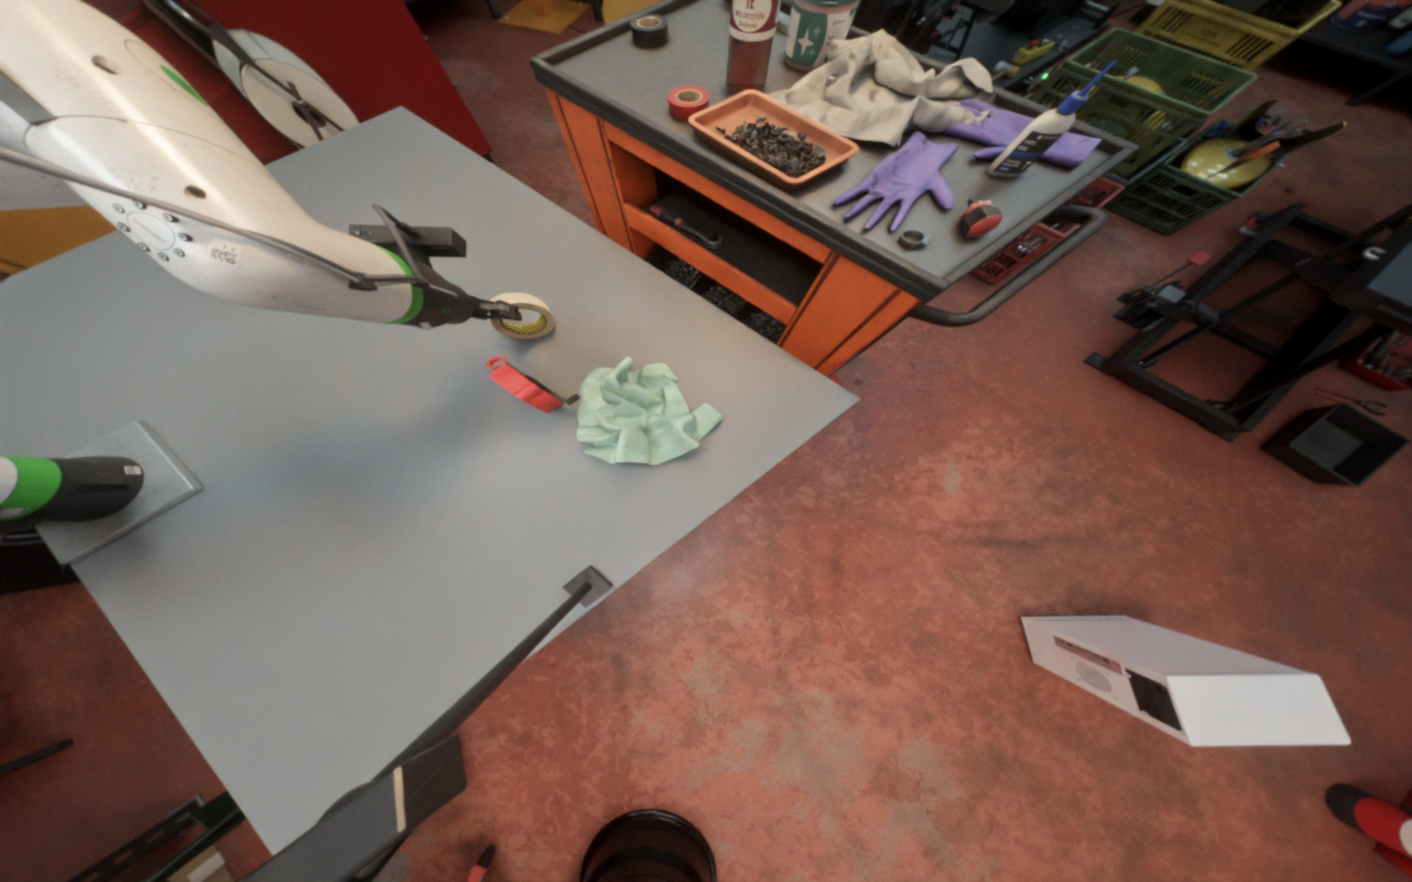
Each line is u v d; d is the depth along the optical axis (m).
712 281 0.805
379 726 0.439
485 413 0.564
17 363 0.598
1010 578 1.134
